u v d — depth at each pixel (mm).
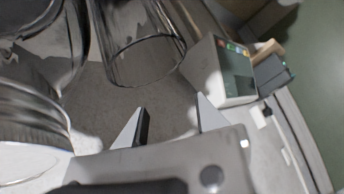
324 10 1363
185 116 450
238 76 490
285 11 1646
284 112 1764
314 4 1425
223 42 459
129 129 100
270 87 726
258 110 697
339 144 1318
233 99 443
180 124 424
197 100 102
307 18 1496
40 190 187
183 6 629
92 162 58
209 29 933
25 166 71
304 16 1515
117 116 328
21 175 84
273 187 552
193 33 589
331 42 1355
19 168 70
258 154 593
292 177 706
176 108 444
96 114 303
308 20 1492
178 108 449
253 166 534
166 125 395
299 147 1806
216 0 1503
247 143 68
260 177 529
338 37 1300
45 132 55
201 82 447
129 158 55
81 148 256
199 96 103
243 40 2055
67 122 90
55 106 68
